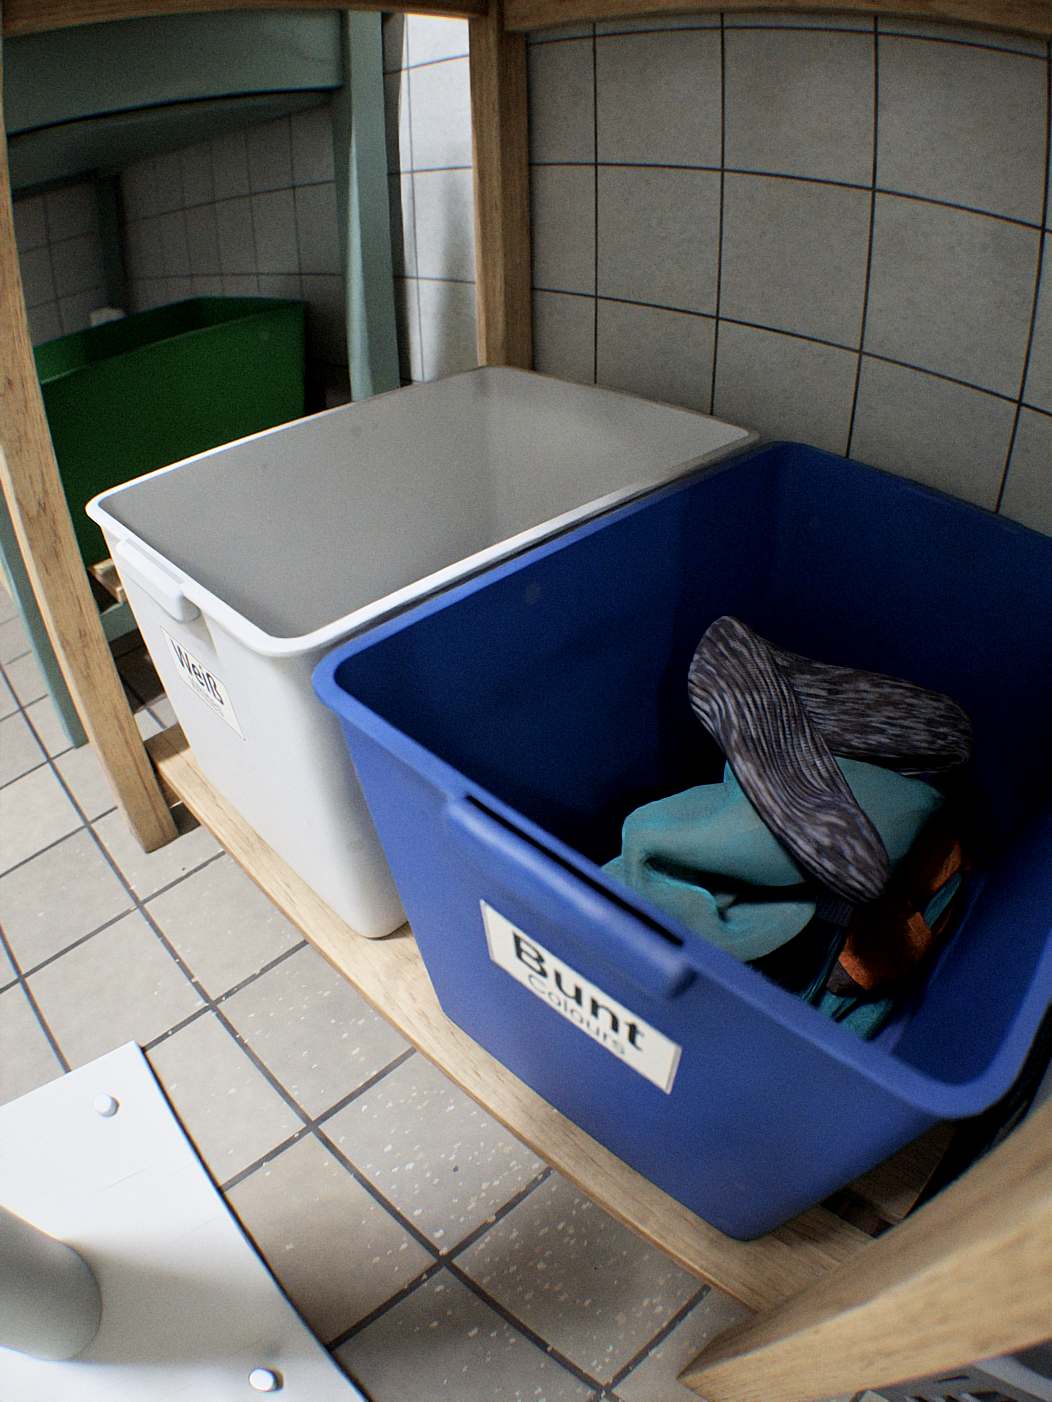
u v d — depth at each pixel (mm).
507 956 356
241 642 409
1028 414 512
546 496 820
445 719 428
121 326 1101
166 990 628
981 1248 113
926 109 434
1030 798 542
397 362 1008
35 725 932
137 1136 499
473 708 441
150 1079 542
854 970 451
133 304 1641
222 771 623
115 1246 419
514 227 754
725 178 597
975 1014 267
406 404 736
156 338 1156
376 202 861
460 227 848
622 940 240
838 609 628
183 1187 469
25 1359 322
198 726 607
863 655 626
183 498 608
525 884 267
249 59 652
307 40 683
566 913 256
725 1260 363
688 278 683
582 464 768
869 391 611
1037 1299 104
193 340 866
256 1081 562
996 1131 377
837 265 571
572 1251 452
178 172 1238
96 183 1385
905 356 570
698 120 580
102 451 851
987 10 318
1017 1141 139
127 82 574
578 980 313
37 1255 333
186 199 1259
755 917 418
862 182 512
